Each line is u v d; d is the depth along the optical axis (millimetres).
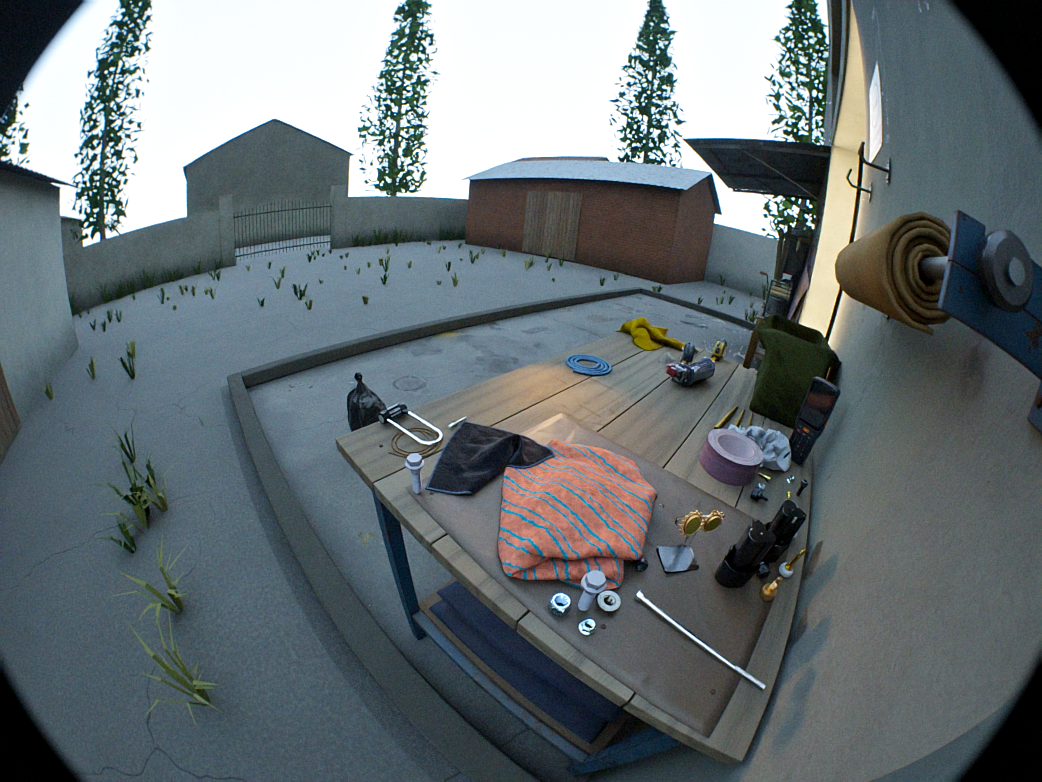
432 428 631
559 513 428
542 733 595
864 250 219
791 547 421
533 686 666
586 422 712
